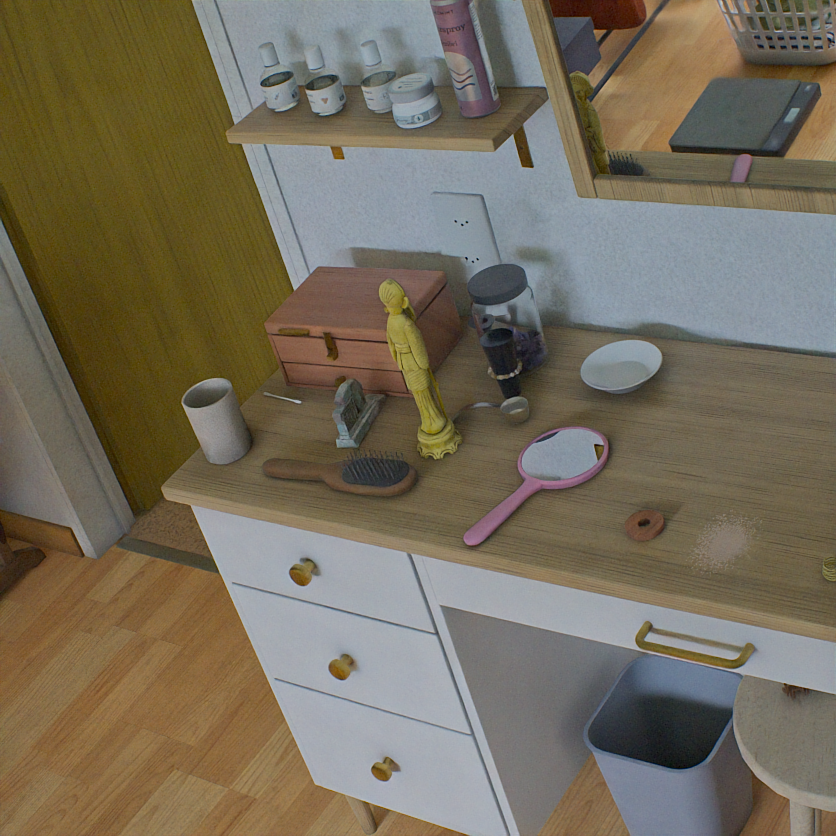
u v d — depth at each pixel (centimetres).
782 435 190.9
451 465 204.4
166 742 291.1
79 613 330.4
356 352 219.3
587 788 255.4
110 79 324.7
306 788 272.3
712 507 183.8
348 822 263.3
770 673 175.7
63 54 314.4
